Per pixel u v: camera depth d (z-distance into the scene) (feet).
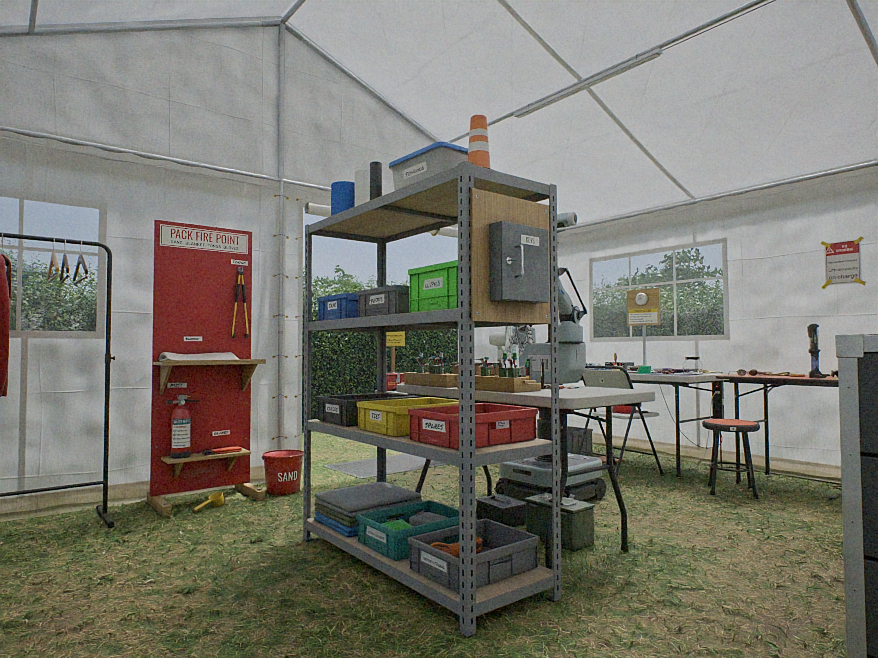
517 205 6.635
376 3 12.611
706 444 14.294
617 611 6.639
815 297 13.407
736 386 12.990
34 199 10.686
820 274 13.338
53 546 8.908
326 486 12.540
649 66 12.061
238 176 13.038
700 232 15.610
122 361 11.494
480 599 6.215
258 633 6.147
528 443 6.878
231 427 12.153
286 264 13.694
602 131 14.315
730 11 10.207
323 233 9.570
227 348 12.156
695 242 15.726
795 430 13.676
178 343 11.562
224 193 12.844
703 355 15.487
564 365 11.223
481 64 13.390
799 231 13.698
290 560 8.284
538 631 6.173
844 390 3.130
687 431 15.790
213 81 12.893
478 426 6.568
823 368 13.243
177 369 11.534
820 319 13.313
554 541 6.899
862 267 12.686
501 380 8.258
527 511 9.286
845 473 3.118
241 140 13.237
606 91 13.069
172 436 11.139
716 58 11.377
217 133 12.910
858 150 12.562
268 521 10.180
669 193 15.982
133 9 11.441
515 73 13.353
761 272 14.357
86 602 6.918
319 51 14.395
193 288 11.774
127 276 11.595
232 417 12.173
